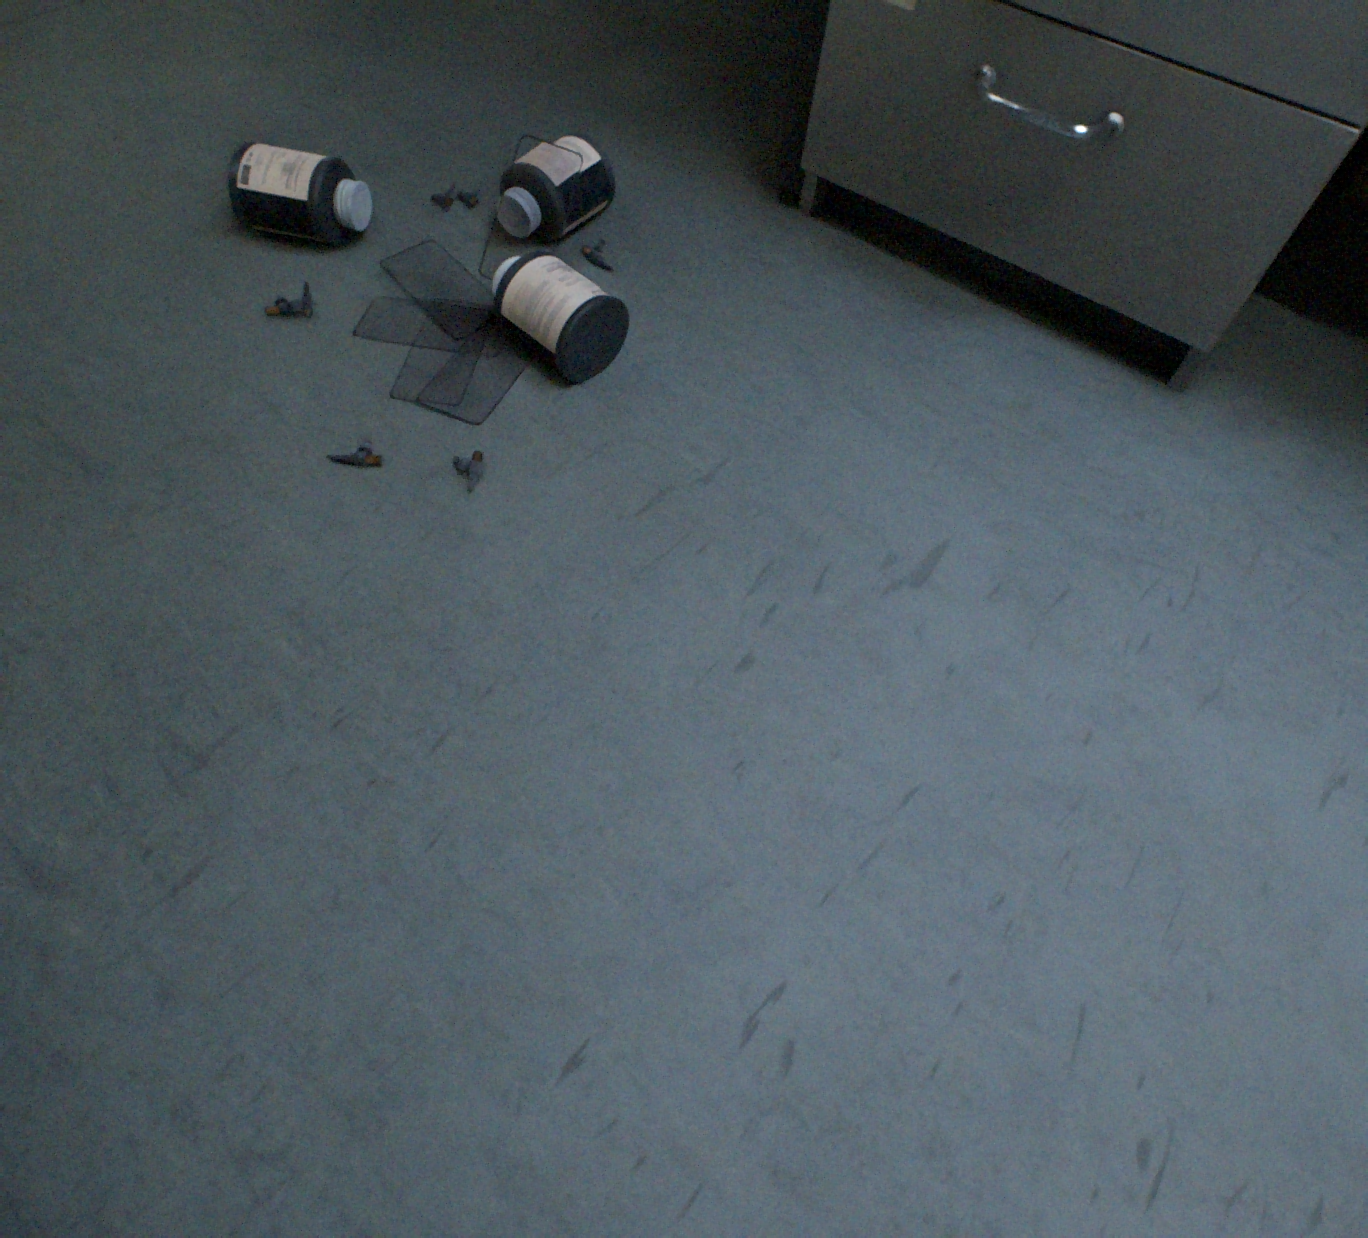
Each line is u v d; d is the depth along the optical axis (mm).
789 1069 527
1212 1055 549
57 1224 458
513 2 1376
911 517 796
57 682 639
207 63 1193
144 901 555
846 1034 541
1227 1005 567
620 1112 508
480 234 1003
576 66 1263
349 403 829
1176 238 820
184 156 1055
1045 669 710
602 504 778
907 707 681
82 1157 475
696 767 638
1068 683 704
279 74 1189
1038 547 787
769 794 630
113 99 1121
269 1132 489
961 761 657
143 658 656
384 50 1251
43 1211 460
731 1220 481
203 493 753
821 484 812
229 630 676
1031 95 819
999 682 700
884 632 720
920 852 613
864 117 931
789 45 1356
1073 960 577
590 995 543
